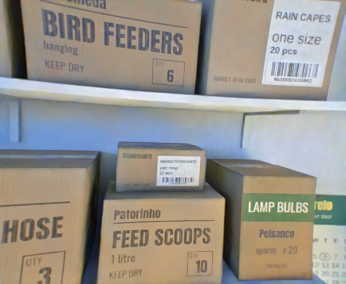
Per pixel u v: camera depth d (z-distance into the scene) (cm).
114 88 52.3
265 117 89.9
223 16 54.2
